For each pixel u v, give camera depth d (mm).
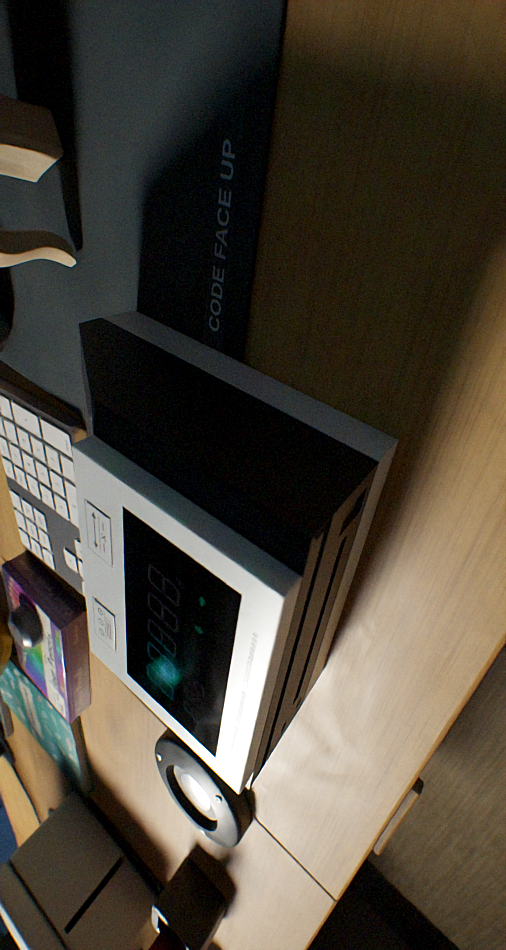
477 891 1609
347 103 148
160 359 196
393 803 257
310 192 165
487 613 181
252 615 139
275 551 138
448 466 170
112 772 553
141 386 176
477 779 1430
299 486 144
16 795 1062
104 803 624
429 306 154
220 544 139
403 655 215
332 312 176
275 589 129
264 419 172
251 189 175
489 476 162
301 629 163
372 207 154
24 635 421
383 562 203
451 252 145
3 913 575
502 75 123
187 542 145
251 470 146
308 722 278
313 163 161
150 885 605
